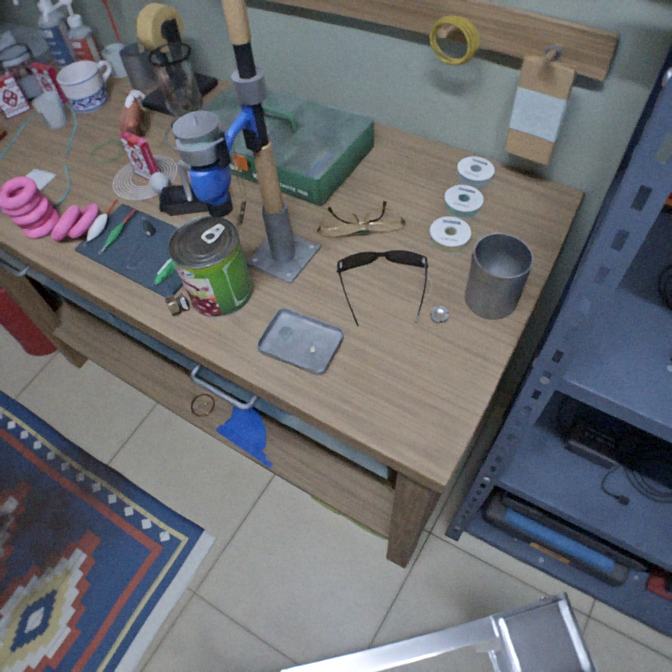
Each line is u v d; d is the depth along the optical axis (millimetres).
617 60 729
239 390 896
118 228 905
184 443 1645
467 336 769
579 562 1195
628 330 678
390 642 1309
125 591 1398
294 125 941
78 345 1603
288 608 1367
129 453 1633
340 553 1442
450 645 713
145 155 939
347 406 718
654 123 355
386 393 726
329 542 1460
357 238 885
